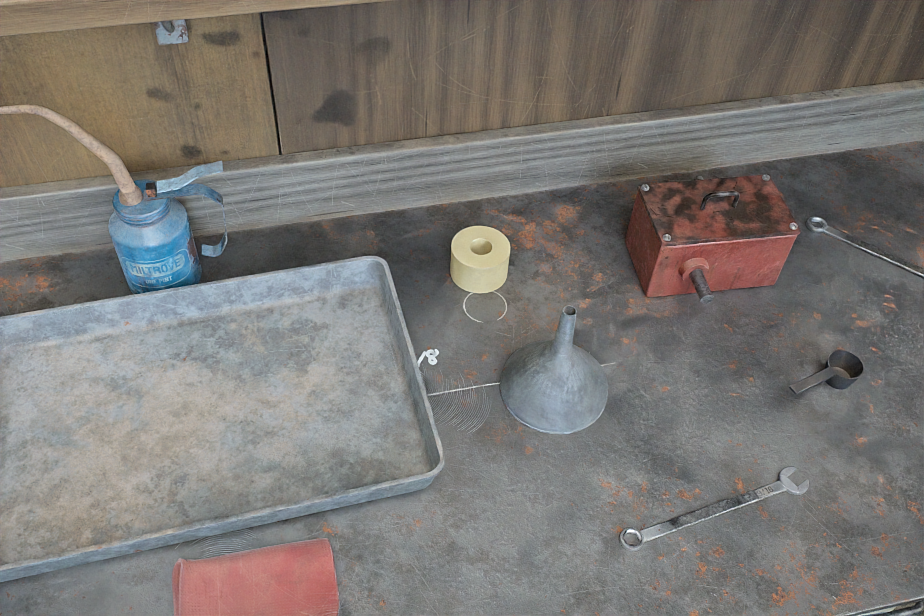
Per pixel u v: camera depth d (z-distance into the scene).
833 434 1.000
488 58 1.082
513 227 1.191
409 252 1.154
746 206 1.090
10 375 1.007
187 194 1.012
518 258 1.155
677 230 1.058
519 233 1.184
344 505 0.912
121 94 1.006
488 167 1.183
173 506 0.912
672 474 0.959
